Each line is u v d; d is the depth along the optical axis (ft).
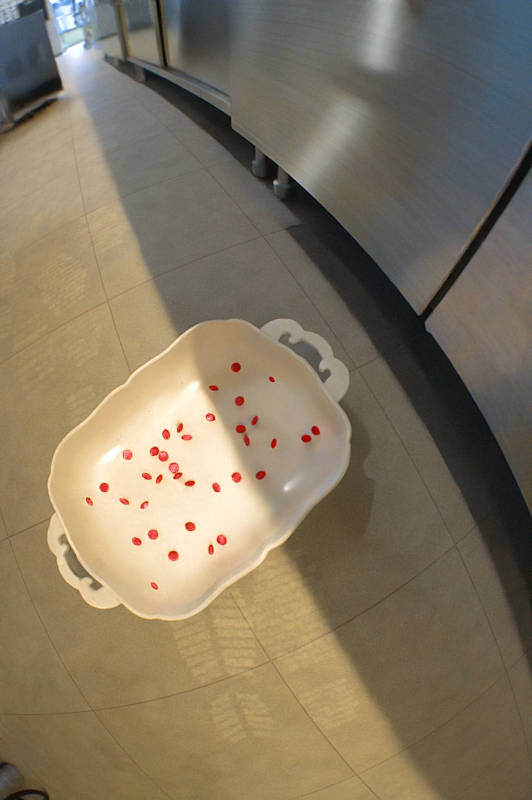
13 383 1.476
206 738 0.912
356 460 1.386
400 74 0.488
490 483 1.345
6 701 0.828
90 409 1.438
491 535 1.256
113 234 1.839
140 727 0.909
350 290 1.691
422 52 0.382
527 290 0.565
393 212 0.865
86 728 0.860
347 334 1.595
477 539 1.253
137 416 1.360
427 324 0.988
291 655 1.093
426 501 1.323
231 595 1.186
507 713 0.840
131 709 0.947
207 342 1.406
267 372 1.435
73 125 2.708
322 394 1.235
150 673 1.034
